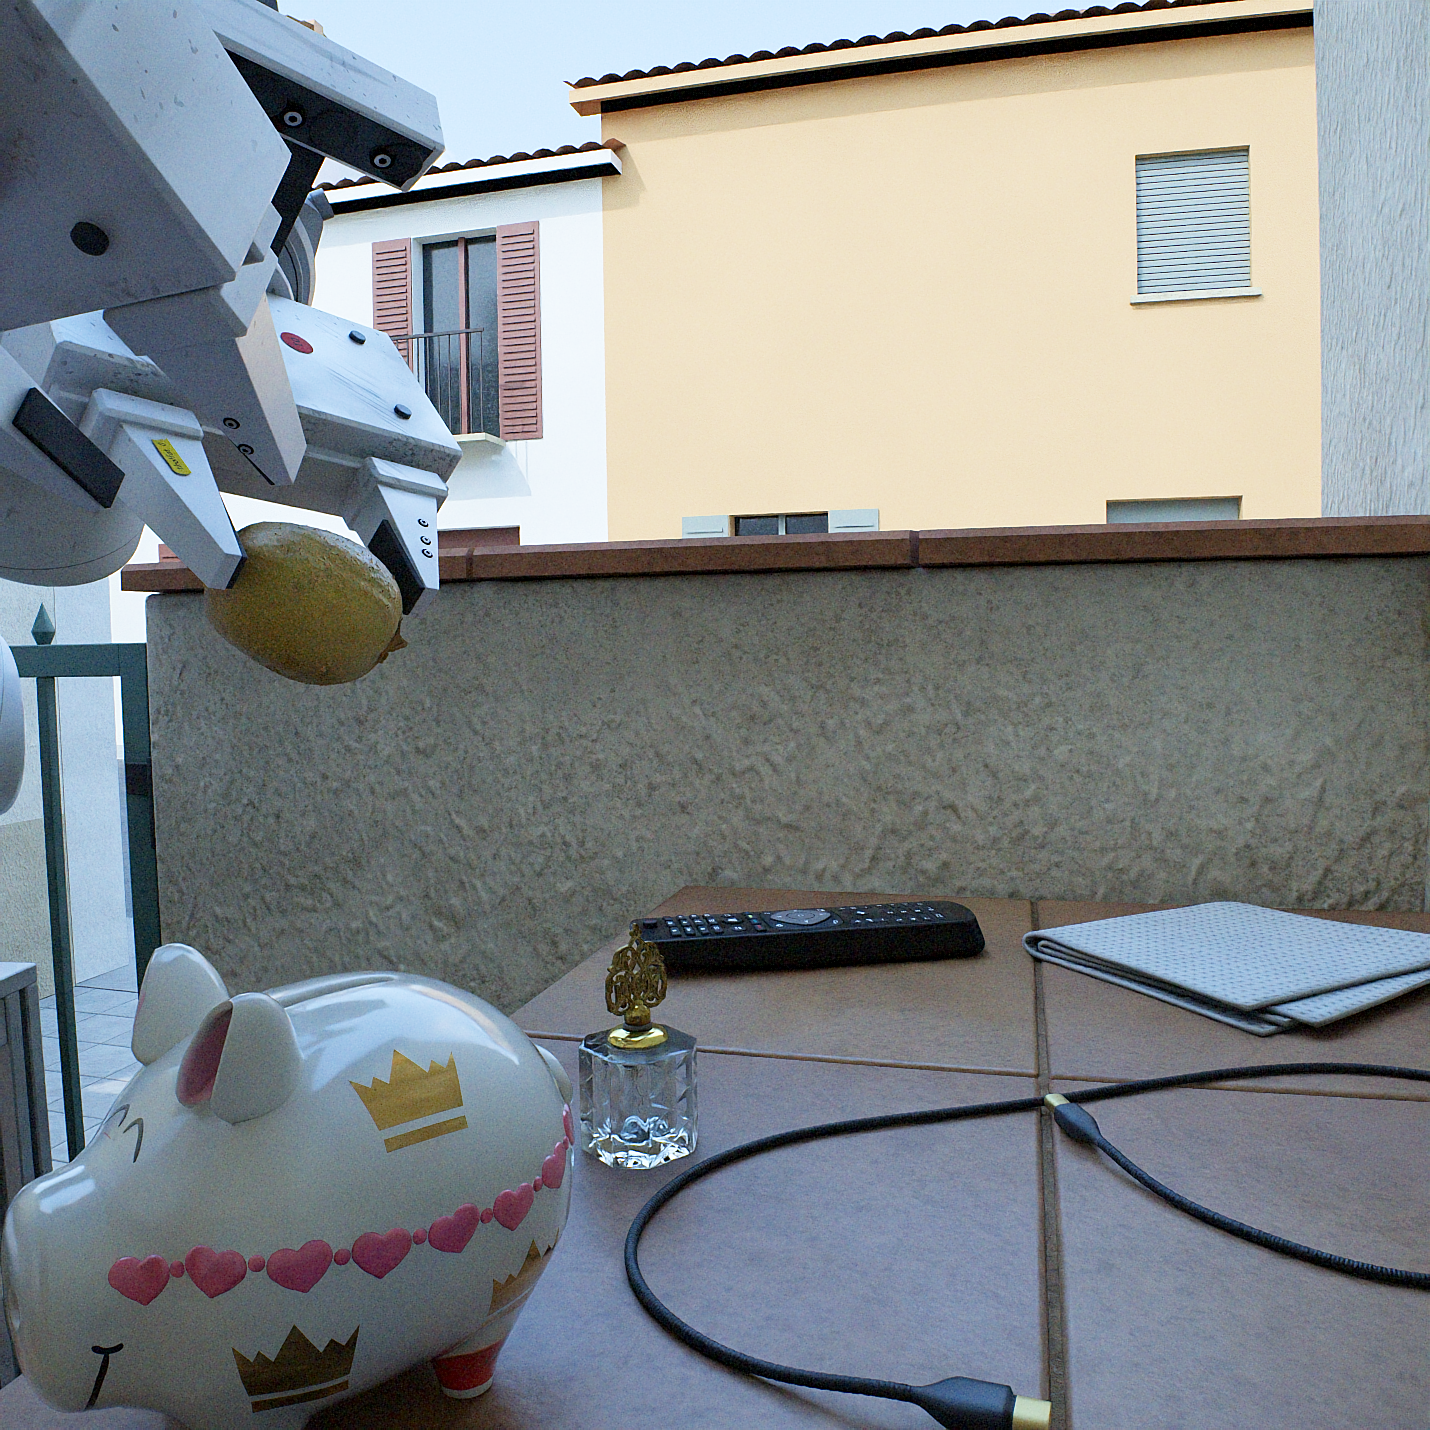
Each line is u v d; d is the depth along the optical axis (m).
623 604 0.812
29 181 0.178
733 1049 0.473
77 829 3.515
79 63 0.161
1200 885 0.722
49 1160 0.900
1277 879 0.710
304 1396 0.210
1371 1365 0.252
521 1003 0.854
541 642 0.831
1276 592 0.699
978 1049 0.466
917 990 0.547
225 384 0.232
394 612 0.317
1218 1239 0.311
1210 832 0.719
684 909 0.722
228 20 0.313
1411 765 0.685
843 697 0.775
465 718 0.851
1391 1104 0.397
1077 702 0.735
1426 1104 0.395
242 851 0.911
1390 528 0.659
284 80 0.327
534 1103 0.246
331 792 0.885
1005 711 0.748
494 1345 0.248
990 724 0.751
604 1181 0.356
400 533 0.342
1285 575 0.697
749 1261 0.308
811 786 0.785
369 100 0.347
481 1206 0.226
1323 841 0.701
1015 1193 0.343
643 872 0.821
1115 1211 0.330
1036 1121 0.395
